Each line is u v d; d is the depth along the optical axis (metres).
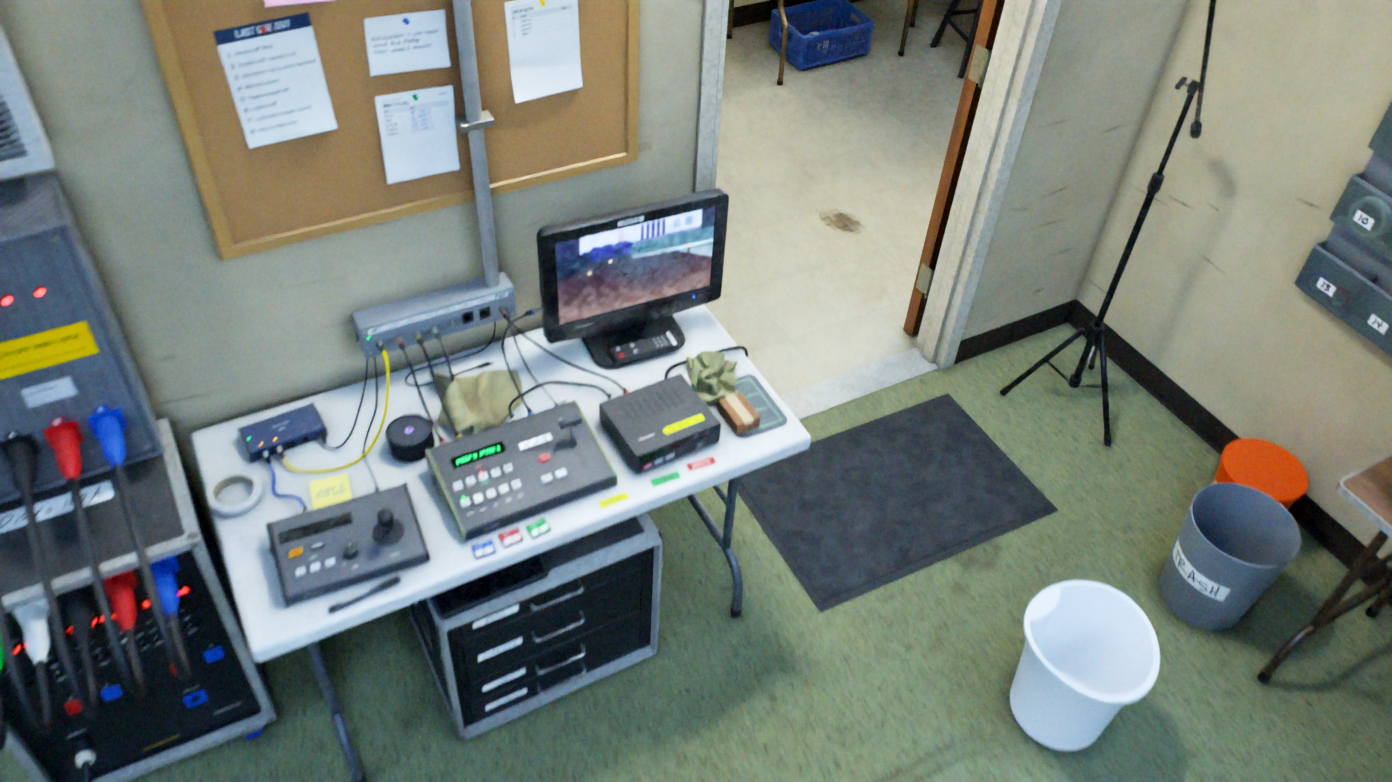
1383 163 2.786
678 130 2.529
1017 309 3.768
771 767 2.694
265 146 2.059
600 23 2.239
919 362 3.773
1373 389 3.007
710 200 2.468
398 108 2.139
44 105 1.835
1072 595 2.753
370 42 2.030
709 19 2.362
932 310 3.692
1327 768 2.780
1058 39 2.979
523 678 2.689
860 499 3.313
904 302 4.009
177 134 1.976
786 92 5.048
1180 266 3.466
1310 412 3.208
